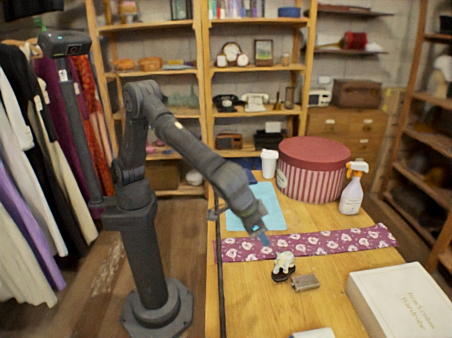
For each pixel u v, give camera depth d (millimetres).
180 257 1959
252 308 723
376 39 2333
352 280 705
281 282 801
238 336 649
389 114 2226
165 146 2671
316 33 2321
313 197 1169
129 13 2015
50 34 764
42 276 1252
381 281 684
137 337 1348
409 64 2434
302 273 828
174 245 2079
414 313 580
